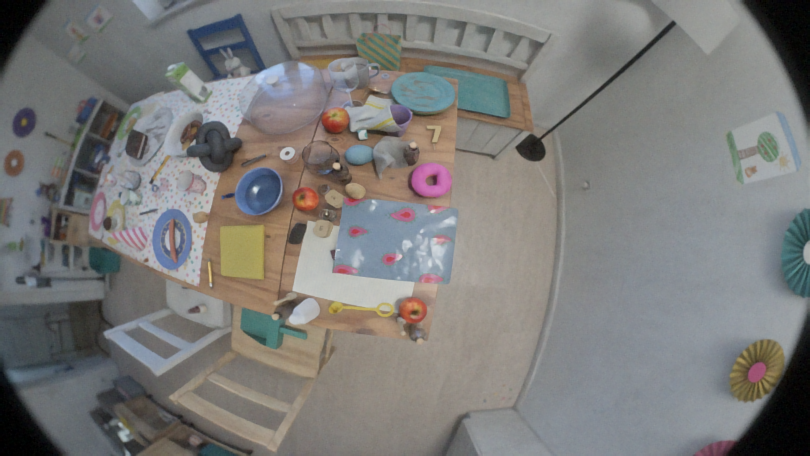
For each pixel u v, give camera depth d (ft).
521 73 3.197
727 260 0.751
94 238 1.872
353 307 1.821
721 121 0.699
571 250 3.840
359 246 1.902
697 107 1.008
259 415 3.606
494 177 4.588
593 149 3.369
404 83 2.102
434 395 3.826
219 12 1.979
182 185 1.796
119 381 2.757
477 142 4.035
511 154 4.683
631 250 2.355
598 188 3.252
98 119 3.020
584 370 2.450
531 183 4.577
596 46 1.994
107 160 2.025
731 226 0.745
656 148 1.900
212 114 2.150
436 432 3.615
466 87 3.258
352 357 3.983
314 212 1.956
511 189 4.549
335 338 4.049
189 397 1.363
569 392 2.487
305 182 2.000
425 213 1.956
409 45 2.999
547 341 3.747
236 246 1.869
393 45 2.572
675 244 1.576
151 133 2.098
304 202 1.770
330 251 1.831
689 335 0.975
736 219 0.677
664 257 1.726
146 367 3.599
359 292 1.848
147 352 1.458
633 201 2.415
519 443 2.330
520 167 4.635
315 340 2.662
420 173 1.885
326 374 3.902
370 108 2.045
